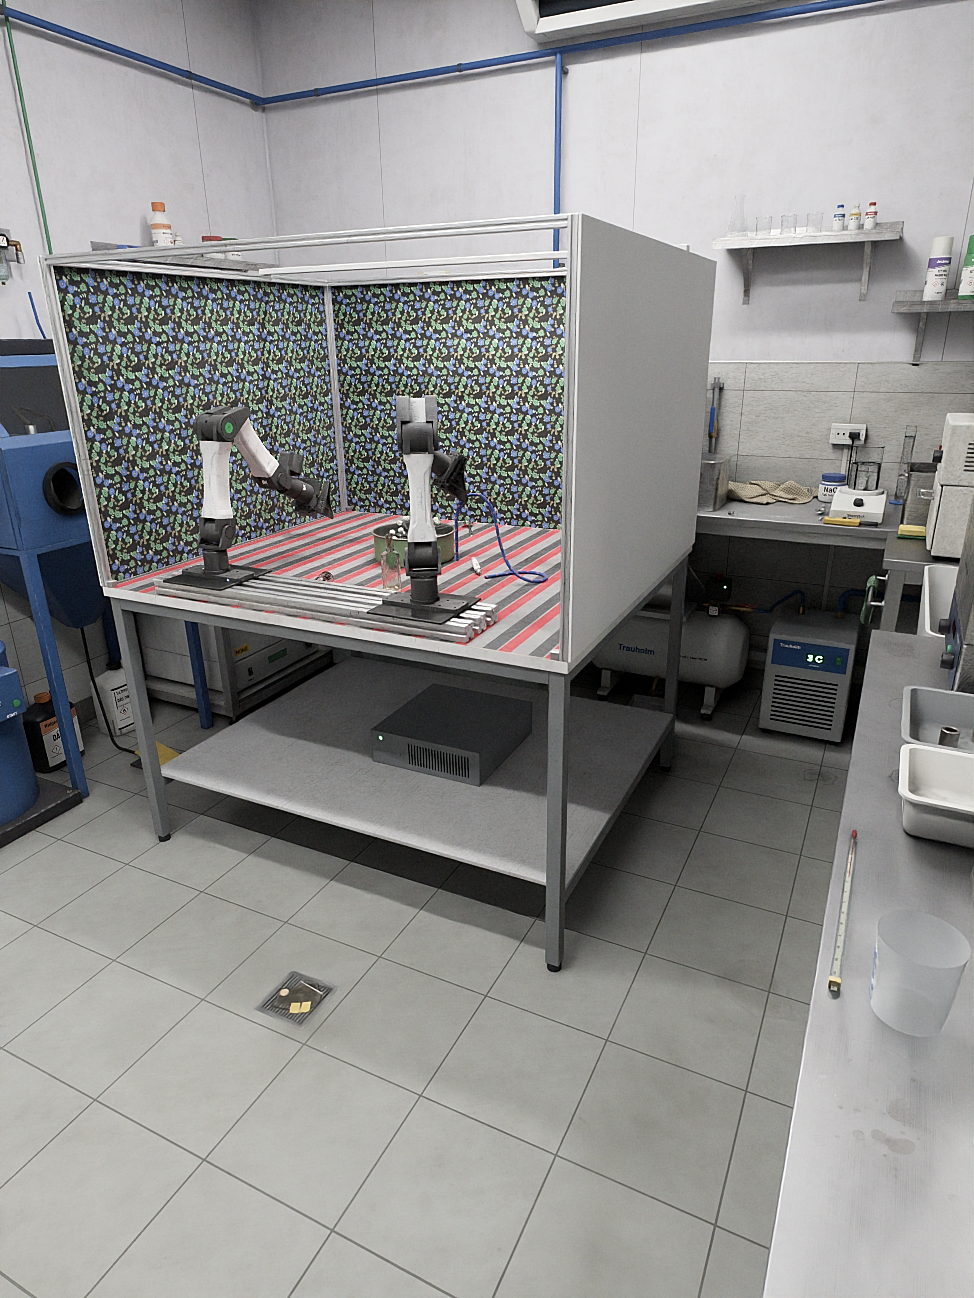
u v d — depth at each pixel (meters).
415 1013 1.871
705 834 2.526
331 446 3.050
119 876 2.364
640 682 3.637
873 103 2.708
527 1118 1.617
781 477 3.220
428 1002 1.902
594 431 1.591
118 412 2.196
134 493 2.281
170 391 2.342
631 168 3.097
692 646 3.206
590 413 1.555
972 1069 0.678
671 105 2.970
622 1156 1.539
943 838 0.971
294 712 2.851
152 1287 1.336
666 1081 1.693
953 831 0.962
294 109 3.622
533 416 2.713
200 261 3.230
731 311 3.106
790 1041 1.784
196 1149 1.563
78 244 2.991
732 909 2.196
